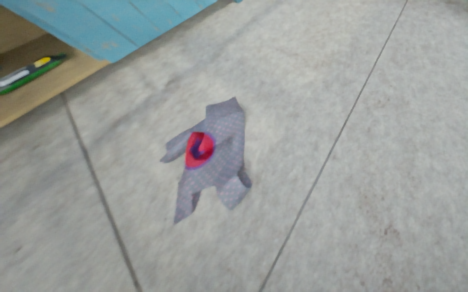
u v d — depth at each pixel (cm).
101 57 73.7
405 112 65.3
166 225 47.7
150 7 79.1
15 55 78.2
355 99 69.5
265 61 83.8
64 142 63.0
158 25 83.4
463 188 50.4
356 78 75.7
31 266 43.8
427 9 105.1
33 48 80.7
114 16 70.8
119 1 70.8
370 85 73.2
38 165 58.5
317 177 53.7
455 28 93.5
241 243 45.0
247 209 49.3
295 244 44.5
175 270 42.5
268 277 41.5
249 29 99.4
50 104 73.2
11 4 54.6
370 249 43.5
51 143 62.9
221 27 101.5
